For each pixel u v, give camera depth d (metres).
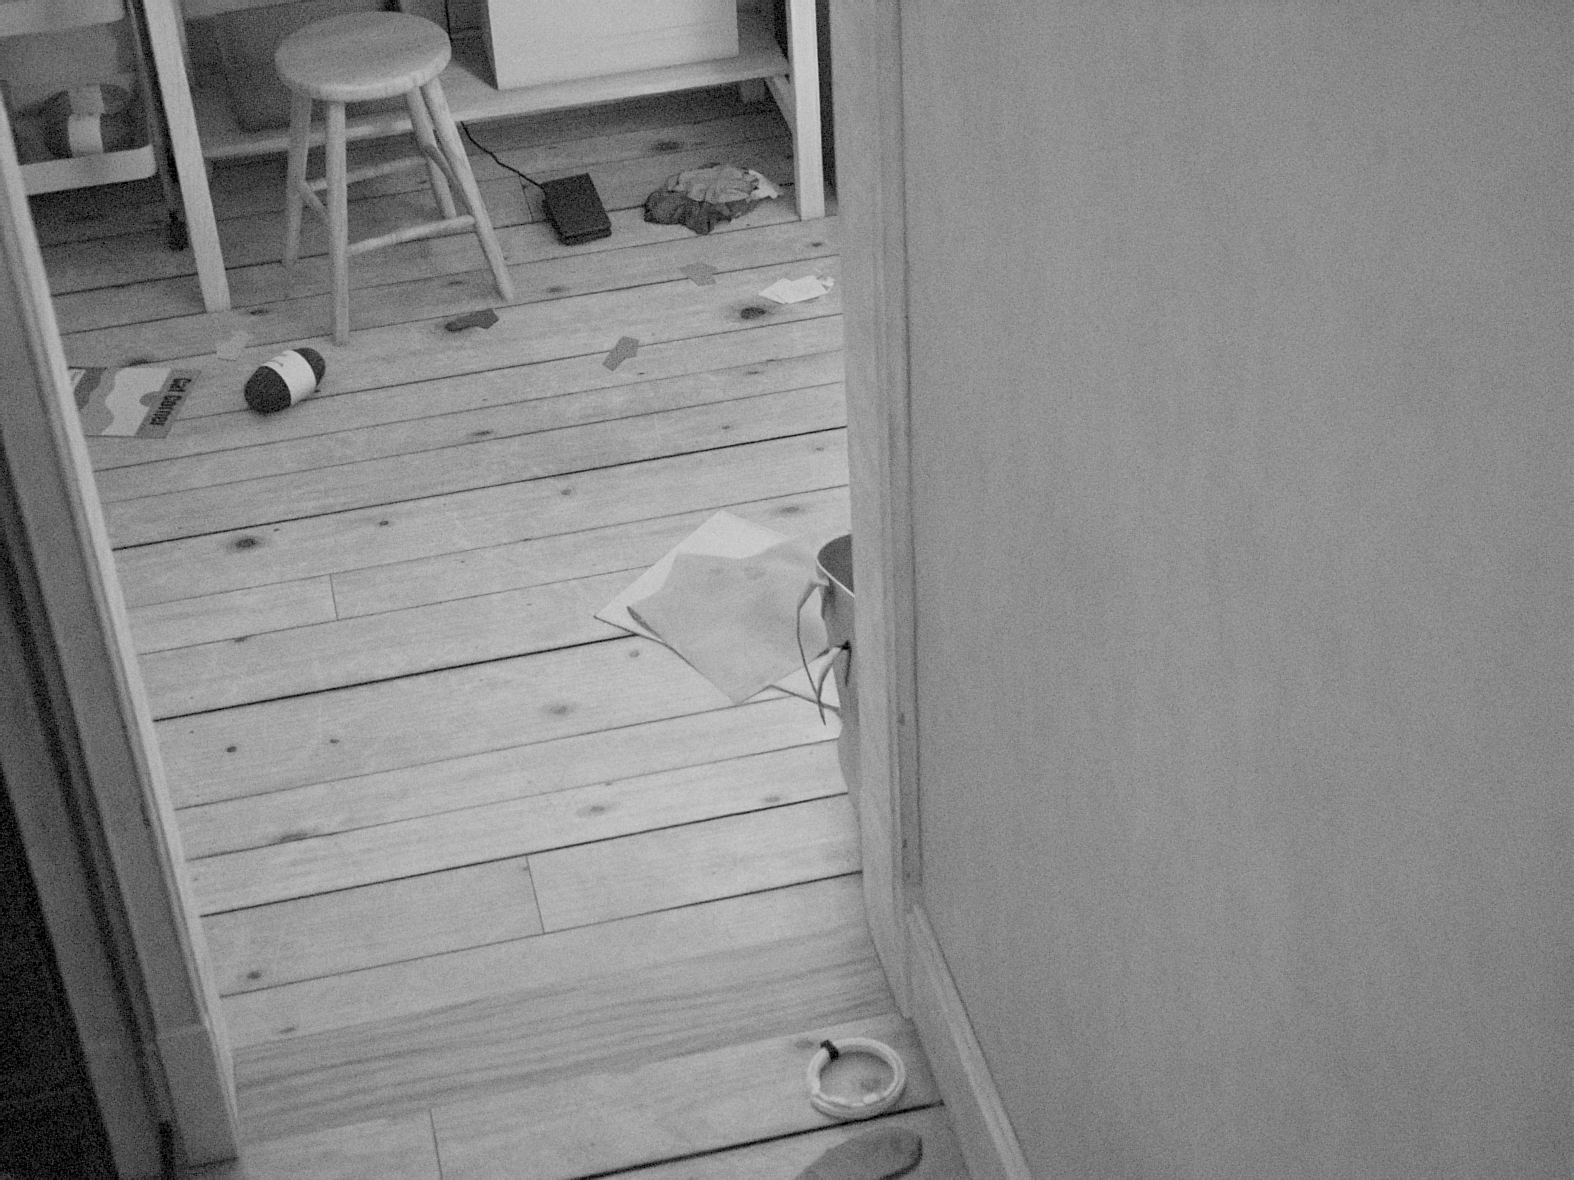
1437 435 1.487
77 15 4.646
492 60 4.997
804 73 4.771
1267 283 1.707
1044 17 2.086
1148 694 2.129
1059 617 2.358
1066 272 2.149
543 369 4.570
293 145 4.711
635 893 3.527
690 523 4.191
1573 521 1.341
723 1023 3.327
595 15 4.947
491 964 3.433
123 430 4.462
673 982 3.387
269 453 4.398
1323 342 1.630
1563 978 1.448
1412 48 1.431
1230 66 1.704
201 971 3.076
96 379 4.594
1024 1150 2.893
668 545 4.147
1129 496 2.086
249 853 3.621
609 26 4.966
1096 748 2.313
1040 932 2.640
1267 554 1.796
